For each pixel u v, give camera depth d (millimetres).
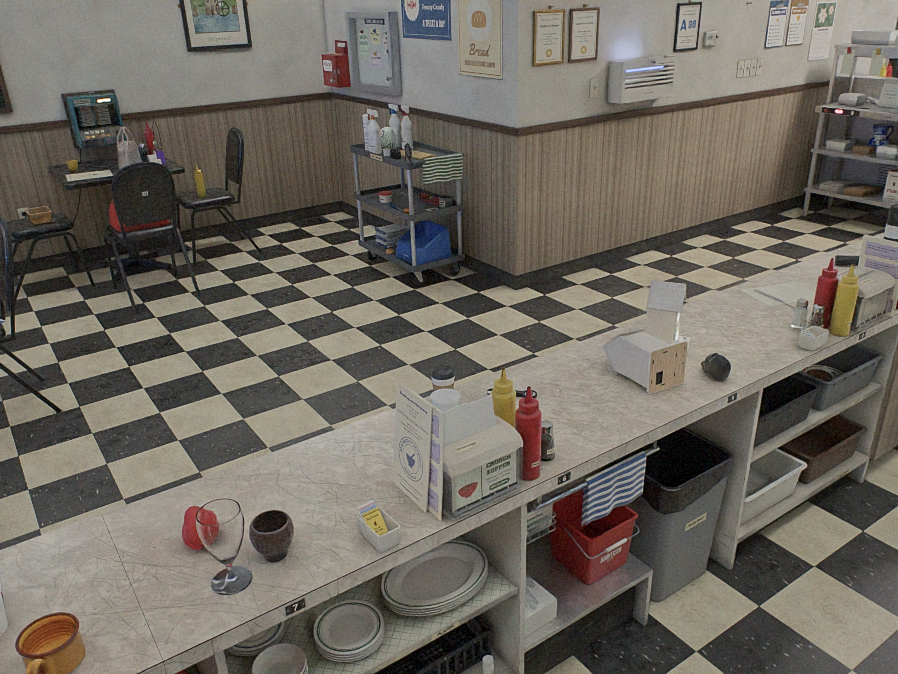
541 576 2227
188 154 5861
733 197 5940
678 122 5277
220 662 1410
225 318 4626
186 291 5068
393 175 5853
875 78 5926
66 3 5077
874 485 2932
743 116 5671
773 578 2492
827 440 2974
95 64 5296
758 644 2247
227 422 3499
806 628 2297
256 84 5984
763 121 5833
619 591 2170
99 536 1616
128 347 4280
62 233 4964
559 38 4430
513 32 4290
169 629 1373
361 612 1782
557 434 1933
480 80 4654
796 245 5589
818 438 3002
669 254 5483
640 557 2390
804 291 2768
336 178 6655
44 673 1266
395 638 1750
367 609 1784
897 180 5646
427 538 1591
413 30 5108
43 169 5326
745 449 2339
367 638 1705
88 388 3843
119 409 3637
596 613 2226
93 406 3671
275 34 5938
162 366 4048
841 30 6024
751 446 2326
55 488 3063
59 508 2942
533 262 4927
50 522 2864
